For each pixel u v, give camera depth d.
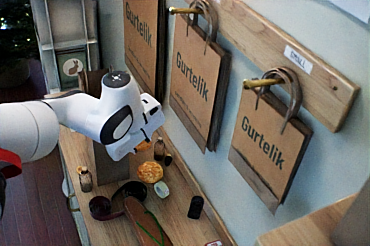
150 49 1.176
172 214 1.149
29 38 2.728
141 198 1.161
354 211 0.347
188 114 1.018
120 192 1.197
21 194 2.229
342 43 0.547
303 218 0.404
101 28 1.926
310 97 0.608
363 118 0.543
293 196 0.746
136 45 1.296
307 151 0.675
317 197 0.680
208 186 1.127
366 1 0.479
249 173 0.785
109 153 1.032
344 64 0.553
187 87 0.980
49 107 0.739
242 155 0.796
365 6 0.483
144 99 1.004
